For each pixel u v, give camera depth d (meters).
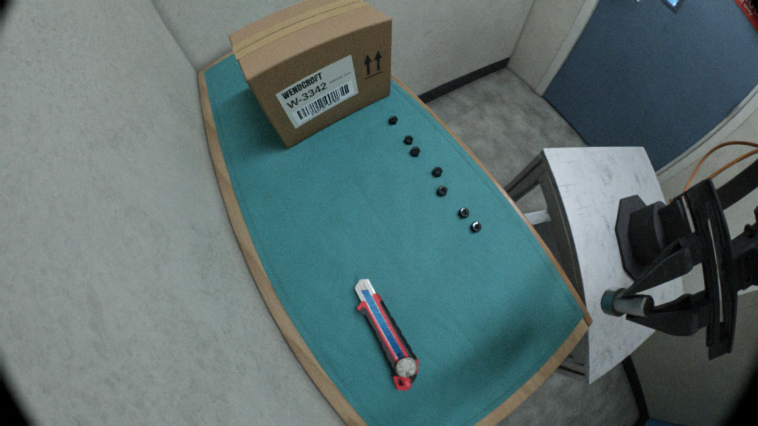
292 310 0.270
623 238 0.317
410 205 0.321
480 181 0.333
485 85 1.410
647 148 0.794
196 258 0.190
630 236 0.312
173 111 0.274
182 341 0.111
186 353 0.107
